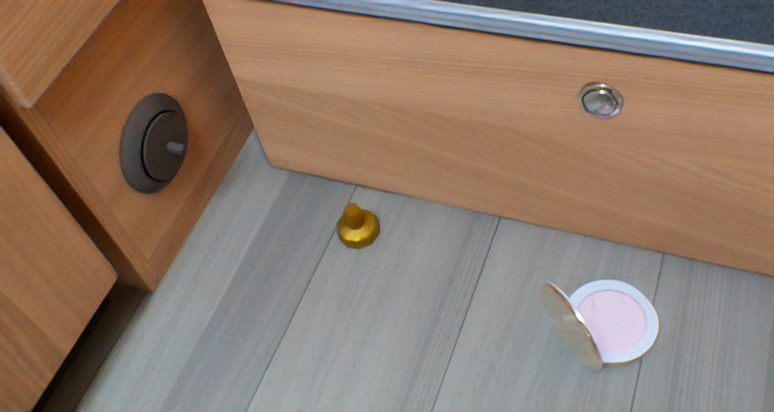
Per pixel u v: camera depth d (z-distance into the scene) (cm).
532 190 69.2
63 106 58.8
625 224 68.3
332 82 67.2
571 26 52.6
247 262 75.6
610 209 67.3
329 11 60.5
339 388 66.4
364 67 64.1
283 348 69.5
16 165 53.9
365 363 67.5
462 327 68.2
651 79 54.2
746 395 61.3
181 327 72.2
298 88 69.7
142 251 71.9
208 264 76.1
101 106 62.7
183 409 67.3
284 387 67.2
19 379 58.6
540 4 54.4
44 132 57.6
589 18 52.9
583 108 58.4
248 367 68.8
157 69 68.3
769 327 64.4
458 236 74.0
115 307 74.6
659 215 65.6
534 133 63.1
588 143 61.7
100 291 65.3
